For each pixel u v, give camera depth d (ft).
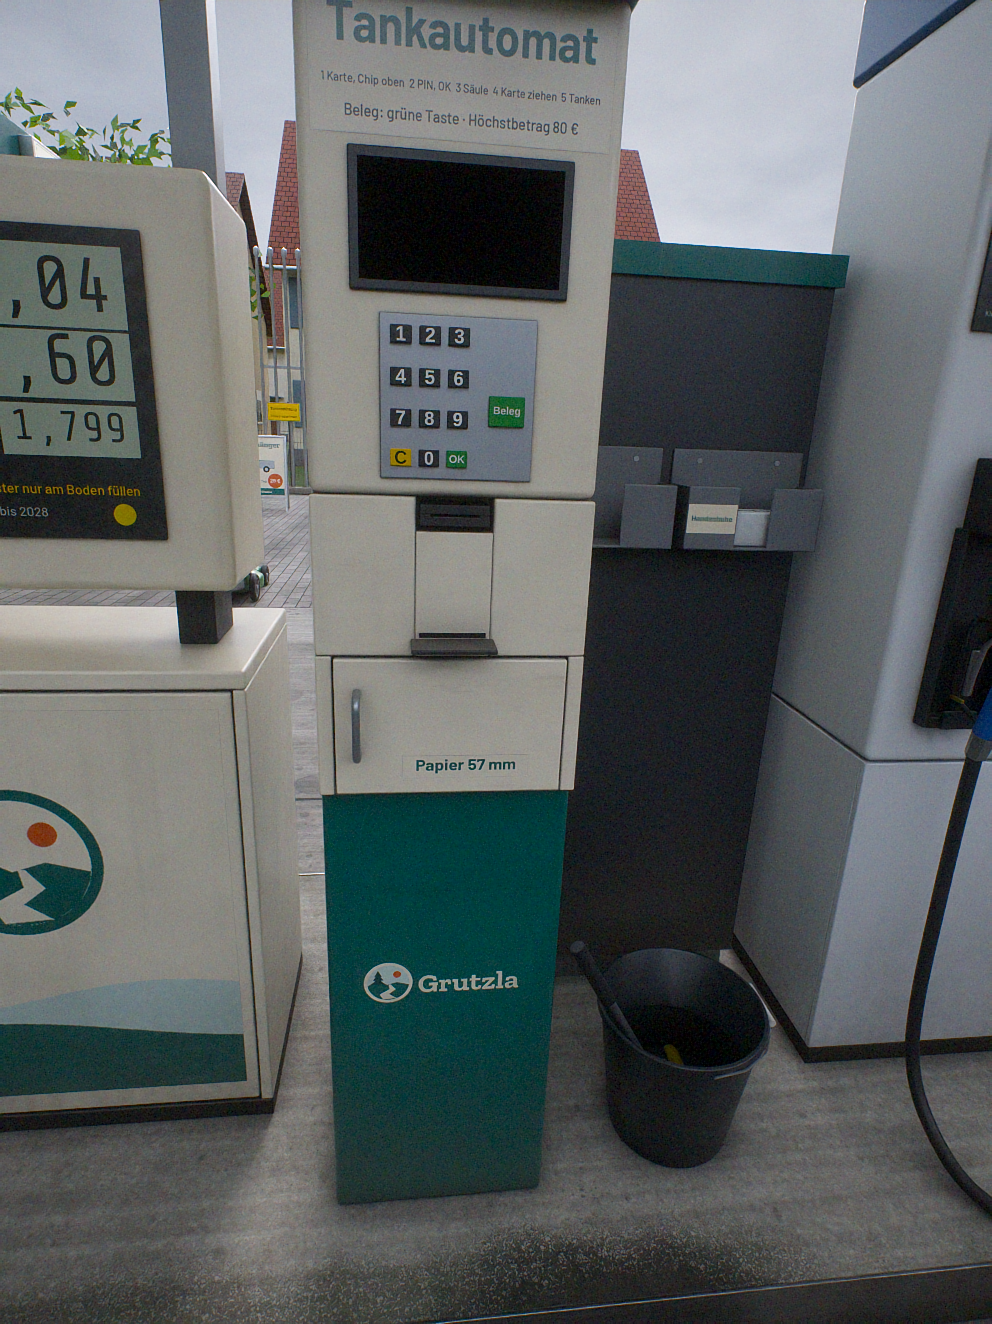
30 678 3.452
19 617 4.330
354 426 2.664
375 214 2.456
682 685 4.926
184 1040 4.151
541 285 2.578
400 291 2.541
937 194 3.670
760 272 4.174
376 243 2.482
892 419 4.007
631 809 5.168
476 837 3.301
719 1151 4.257
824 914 4.649
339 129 2.387
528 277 2.565
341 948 3.396
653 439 4.418
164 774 3.666
